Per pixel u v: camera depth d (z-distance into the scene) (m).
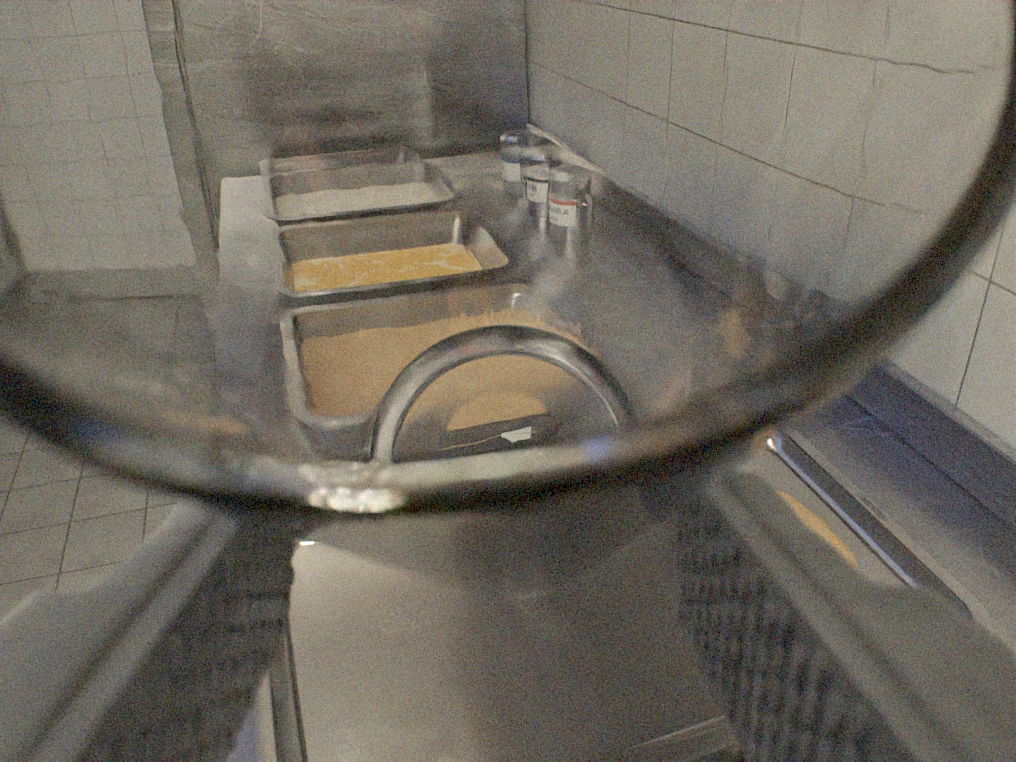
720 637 0.097
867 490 0.735
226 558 0.087
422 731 0.518
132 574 0.077
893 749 0.055
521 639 0.587
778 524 0.094
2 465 2.251
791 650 0.074
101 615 0.068
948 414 0.738
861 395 0.857
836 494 0.712
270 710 0.513
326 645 0.583
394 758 0.500
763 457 0.779
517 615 0.608
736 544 0.092
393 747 0.507
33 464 2.256
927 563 0.620
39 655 0.061
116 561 1.903
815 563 0.083
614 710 0.530
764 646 0.081
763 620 0.082
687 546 0.116
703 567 0.107
